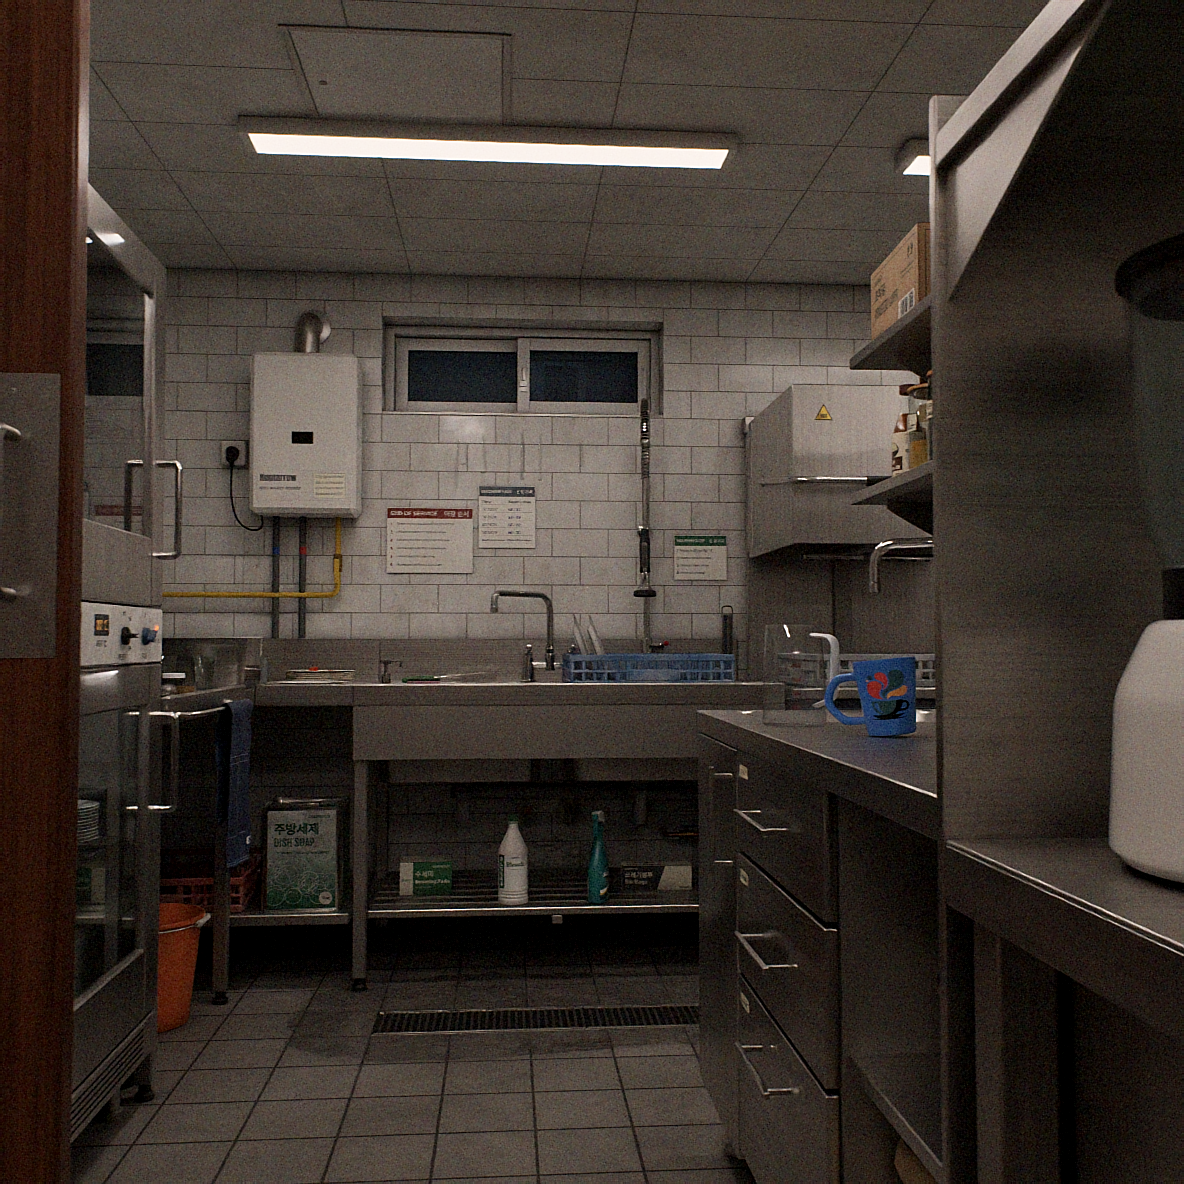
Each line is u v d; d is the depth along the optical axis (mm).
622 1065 2729
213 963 3192
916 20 2431
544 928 4031
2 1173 1268
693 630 4122
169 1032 2967
